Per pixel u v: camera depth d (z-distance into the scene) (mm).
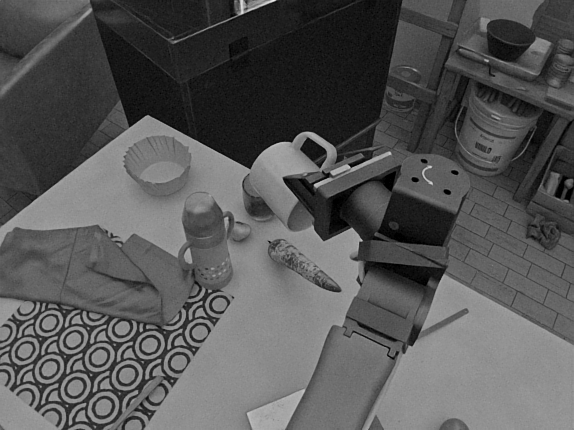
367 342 356
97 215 965
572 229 1841
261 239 929
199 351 781
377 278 381
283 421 700
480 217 1928
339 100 1564
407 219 384
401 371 759
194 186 1017
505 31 1805
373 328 359
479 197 1999
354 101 1636
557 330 1599
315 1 1185
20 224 949
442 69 1899
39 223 951
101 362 764
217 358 773
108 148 1094
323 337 798
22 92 1372
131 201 990
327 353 358
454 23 1750
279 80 1286
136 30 1083
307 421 335
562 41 1746
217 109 1189
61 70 1524
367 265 423
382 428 683
